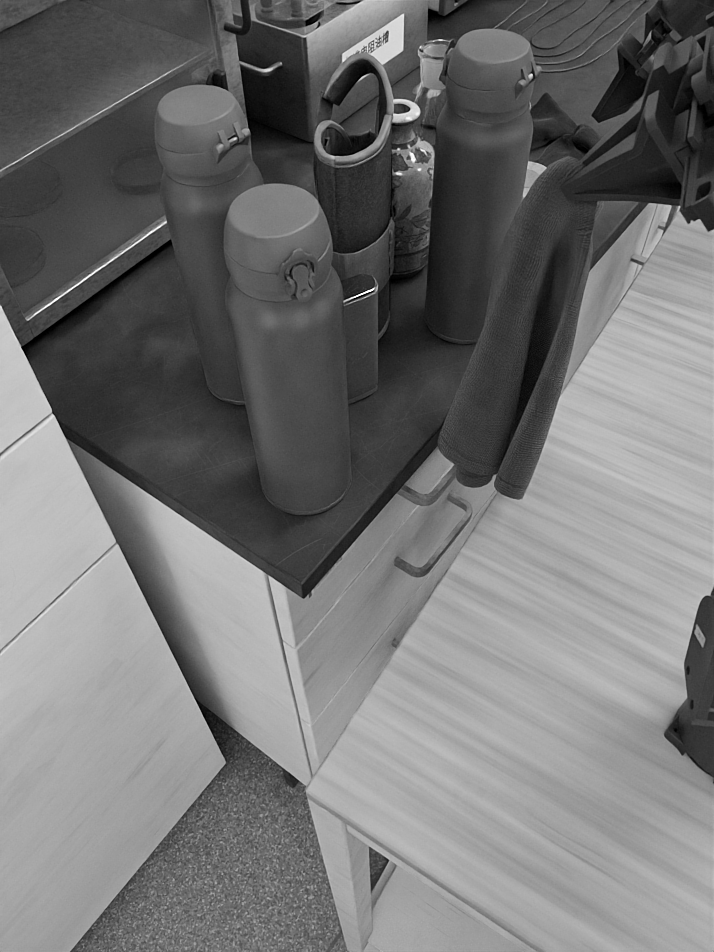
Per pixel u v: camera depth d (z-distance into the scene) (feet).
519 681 1.710
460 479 2.028
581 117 3.229
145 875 3.980
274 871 3.978
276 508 2.110
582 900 1.457
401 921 3.402
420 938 3.362
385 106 2.029
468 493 3.327
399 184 2.336
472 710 1.675
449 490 3.071
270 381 1.694
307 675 2.730
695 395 2.188
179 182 1.786
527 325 1.748
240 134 1.731
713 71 1.274
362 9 3.010
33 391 1.838
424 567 2.890
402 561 2.907
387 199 2.137
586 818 1.541
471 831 1.532
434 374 2.389
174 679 3.151
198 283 1.986
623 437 2.106
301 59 2.901
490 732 1.646
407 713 1.674
